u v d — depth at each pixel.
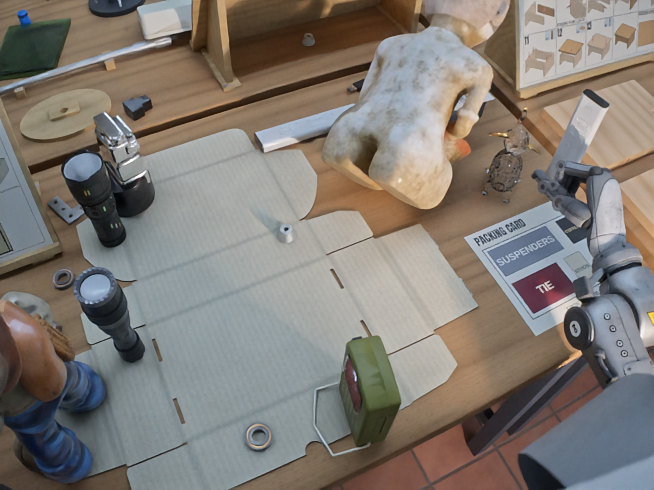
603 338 0.574
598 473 0.148
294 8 1.007
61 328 0.669
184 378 0.646
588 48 0.977
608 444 0.155
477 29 0.718
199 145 0.865
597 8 0.944
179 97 0.936
